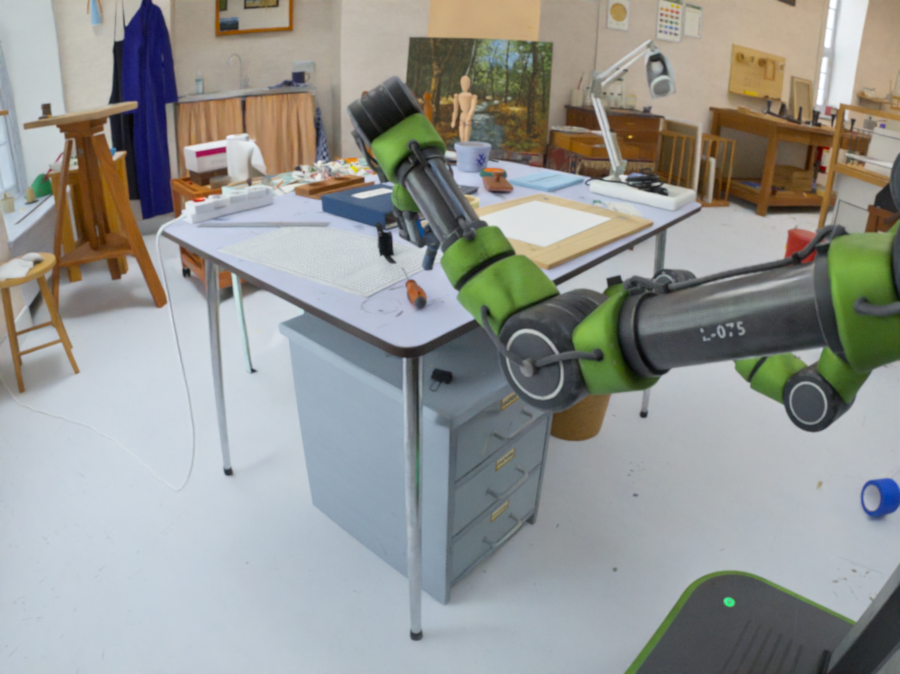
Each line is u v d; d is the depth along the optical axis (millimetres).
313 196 1390
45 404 1724
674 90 1622
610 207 1404
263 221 1213
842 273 294
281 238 1094
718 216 4446
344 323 781
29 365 1953
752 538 1331
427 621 1130
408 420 885
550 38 4028
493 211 1276
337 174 1747
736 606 864
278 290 878
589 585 1226
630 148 3134
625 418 1847
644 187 1477
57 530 1218
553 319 491
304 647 1041
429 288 889
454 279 579
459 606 1171
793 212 4909
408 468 918
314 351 1118
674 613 866
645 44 1463
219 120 3402
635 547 1331
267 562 1247
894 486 1313
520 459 1209
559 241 1093
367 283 893
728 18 4519
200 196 2310
